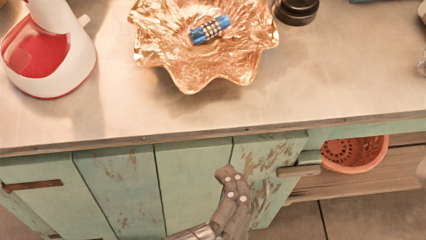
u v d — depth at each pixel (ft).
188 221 3.746
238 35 2.321
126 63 2.287
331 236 4.669
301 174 2.833
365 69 2.344
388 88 2.299
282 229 4.676
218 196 3.227
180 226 3.862
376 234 4.701
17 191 2.649
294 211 4.766
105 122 2.137
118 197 2.973
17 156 2.343
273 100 2.235
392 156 4.125
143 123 2.145
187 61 2.248
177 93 2.226
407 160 4.114
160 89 2.231
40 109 2.150
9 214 4.605
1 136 2.080
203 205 3.383
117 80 2.241
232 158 2.604
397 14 2.517
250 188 3.153
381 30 2.461
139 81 2.245
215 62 2.252
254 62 2.122
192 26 2.173
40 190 2.681
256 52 2.141
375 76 2.328
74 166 2.426
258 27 2.265
